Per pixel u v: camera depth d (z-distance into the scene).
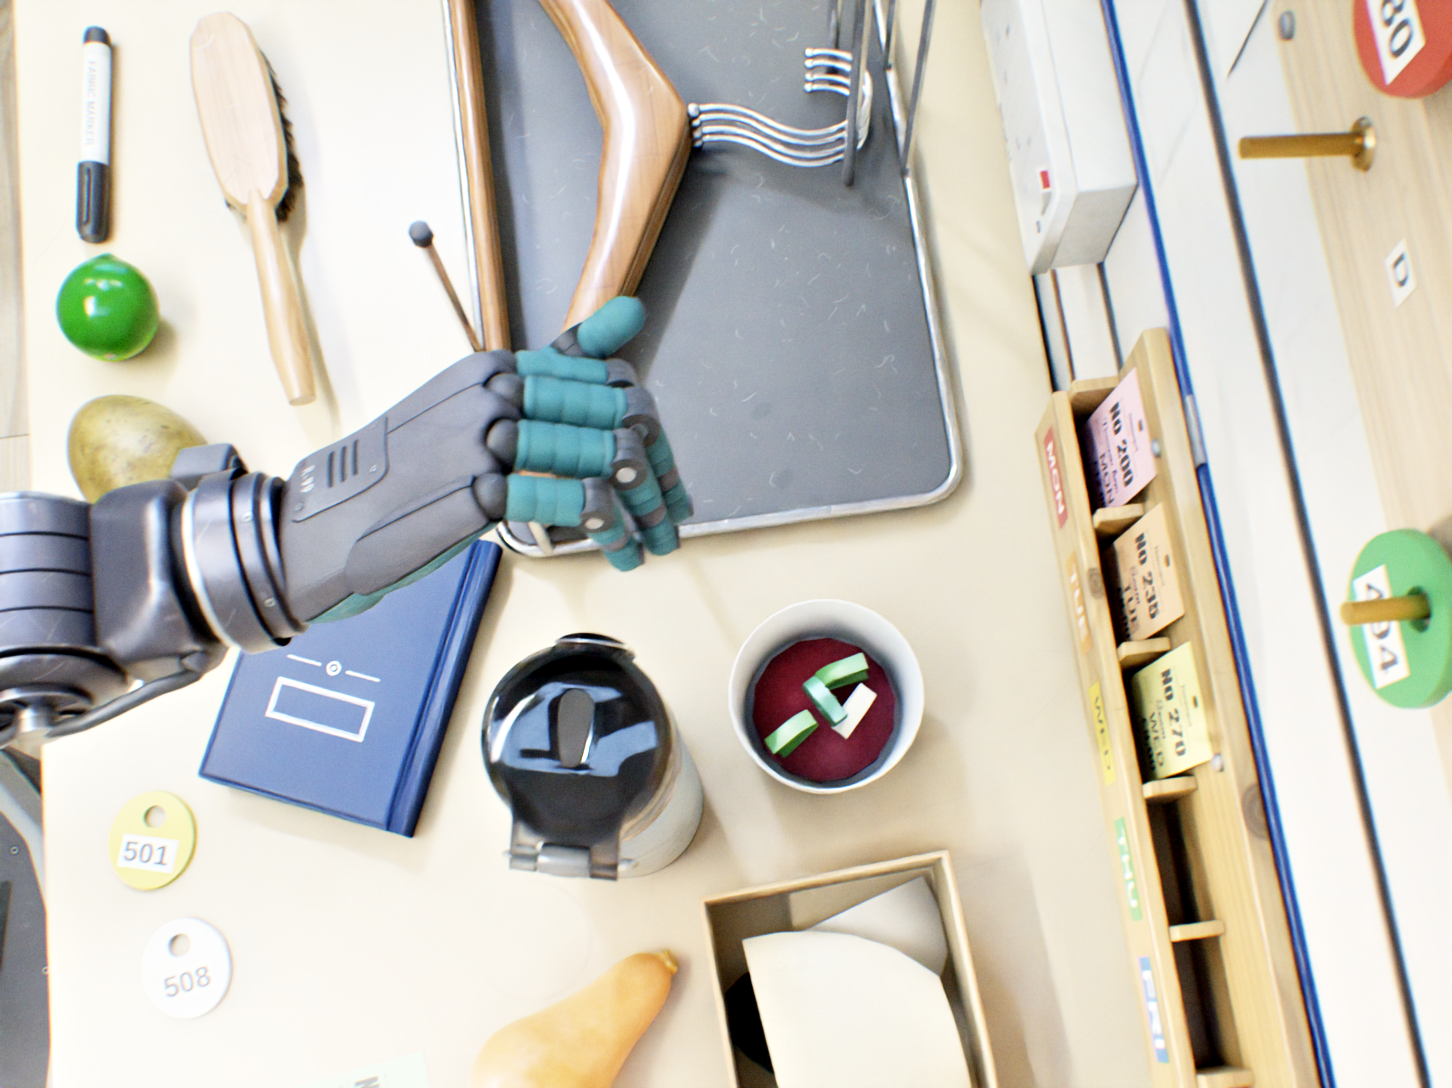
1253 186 0.601
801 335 0.961
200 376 0.979
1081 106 0.753
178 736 0.931
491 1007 0.893
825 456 0.944
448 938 0.902
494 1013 0.892
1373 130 0.459
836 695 0.901
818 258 0.971
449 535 0.561
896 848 0.906
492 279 0.930
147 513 0.585
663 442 0.599
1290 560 0.614
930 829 0.907
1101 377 0.779
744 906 0.899
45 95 1.023
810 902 0.898
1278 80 0.563
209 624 0.591
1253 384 0.629
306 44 1.026
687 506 0.621
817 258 0.971
